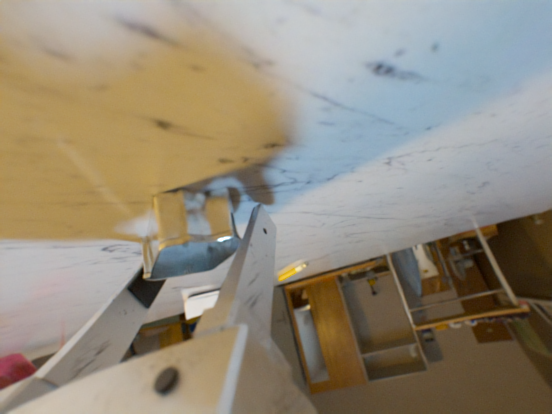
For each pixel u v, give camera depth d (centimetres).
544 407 381.4
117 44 6.7
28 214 12.6
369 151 15.0
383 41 8.5
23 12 6.1
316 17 7.2
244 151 12.0
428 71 10.2
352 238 38.1
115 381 8.3
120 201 13.4
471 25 8.9
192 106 8.9
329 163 15.1
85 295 29.8
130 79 7.5
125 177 11.6
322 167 15.3
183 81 8.0
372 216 29.0
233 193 15.6
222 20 6.7
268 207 19.0
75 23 6.2
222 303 9.6
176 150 10.8
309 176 16.0
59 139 8.9
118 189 12.4
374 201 24.0
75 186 11.4
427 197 27.3
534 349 362.5
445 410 400.3
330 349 397.6
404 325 432.4
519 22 9.6
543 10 9.5
